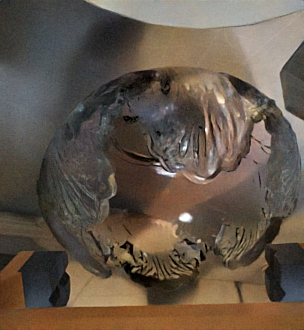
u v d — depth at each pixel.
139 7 0.138
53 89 0.239
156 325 0.062
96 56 0.226
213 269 0.452
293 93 0.088
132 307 0.069
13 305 0.102
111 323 0.064
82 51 0.223
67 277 0.121
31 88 0.236
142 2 0.140
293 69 0.098
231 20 0.143
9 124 0.254
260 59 0.244
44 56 0.222
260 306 0.067
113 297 0.395
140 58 0.231
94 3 0.129
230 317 0.064
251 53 0.240
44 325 0.064
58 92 0.241
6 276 0.101
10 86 0.233
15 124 0.255
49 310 0.070
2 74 0.226
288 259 0.104
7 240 0.350
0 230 0.303
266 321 0.062
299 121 0.290
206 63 0.241
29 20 0.205
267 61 0.246
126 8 0.135
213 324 0.062
